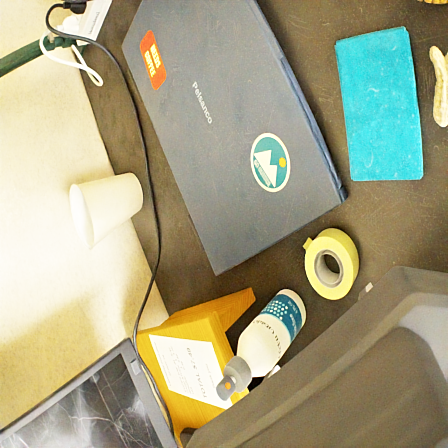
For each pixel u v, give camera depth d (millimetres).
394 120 230
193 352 391
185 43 354
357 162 264
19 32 543
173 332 414
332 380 72
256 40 291
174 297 564
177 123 402
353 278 294
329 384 73
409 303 65
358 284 309
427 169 231
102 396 342
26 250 481
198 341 376
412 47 211
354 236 299
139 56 418
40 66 563
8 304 441
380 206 272
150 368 507
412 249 258
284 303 353
